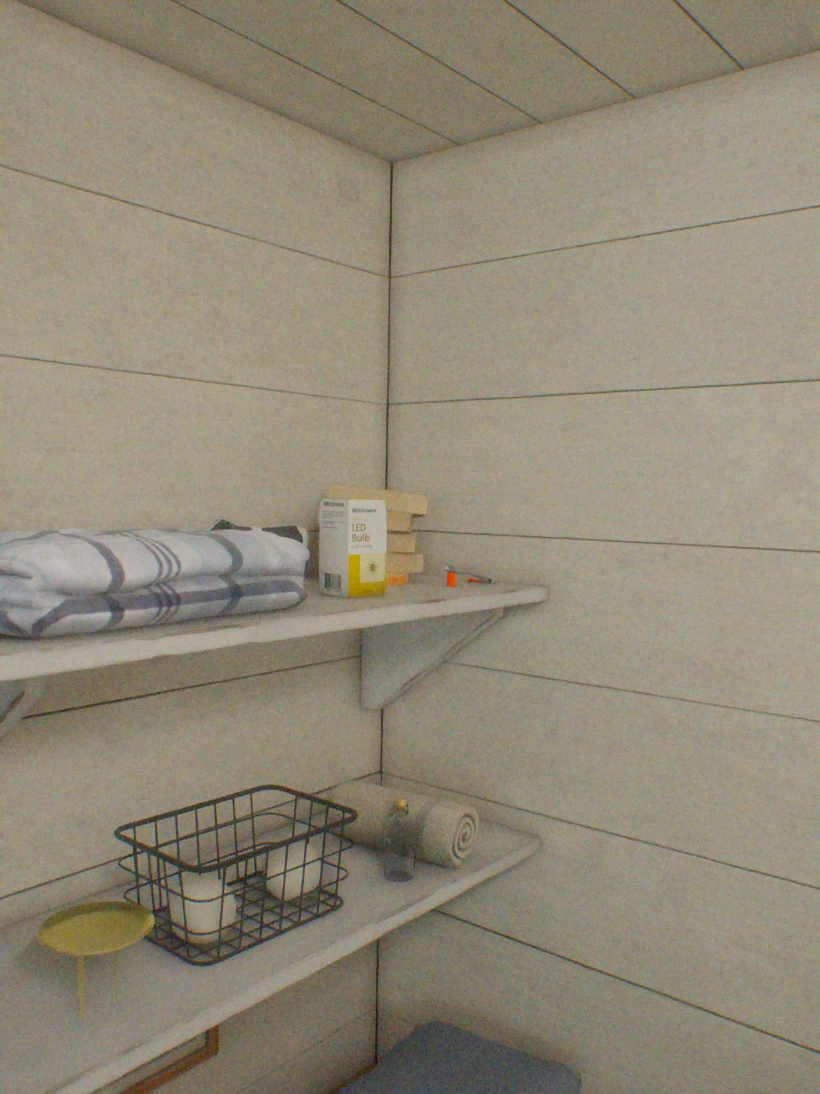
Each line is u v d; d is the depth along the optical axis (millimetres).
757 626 1148
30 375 1038
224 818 1290
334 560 1133
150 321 1153
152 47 1107
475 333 1392
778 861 1143
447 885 1179
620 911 1280
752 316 1138
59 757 1092
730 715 1174
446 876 1204
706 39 1062
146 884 1077
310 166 1346
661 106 1200
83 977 859
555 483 1318
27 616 759
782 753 1135
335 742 1455
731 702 1172
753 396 1142
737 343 1151
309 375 1366
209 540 927
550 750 1339
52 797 1088
